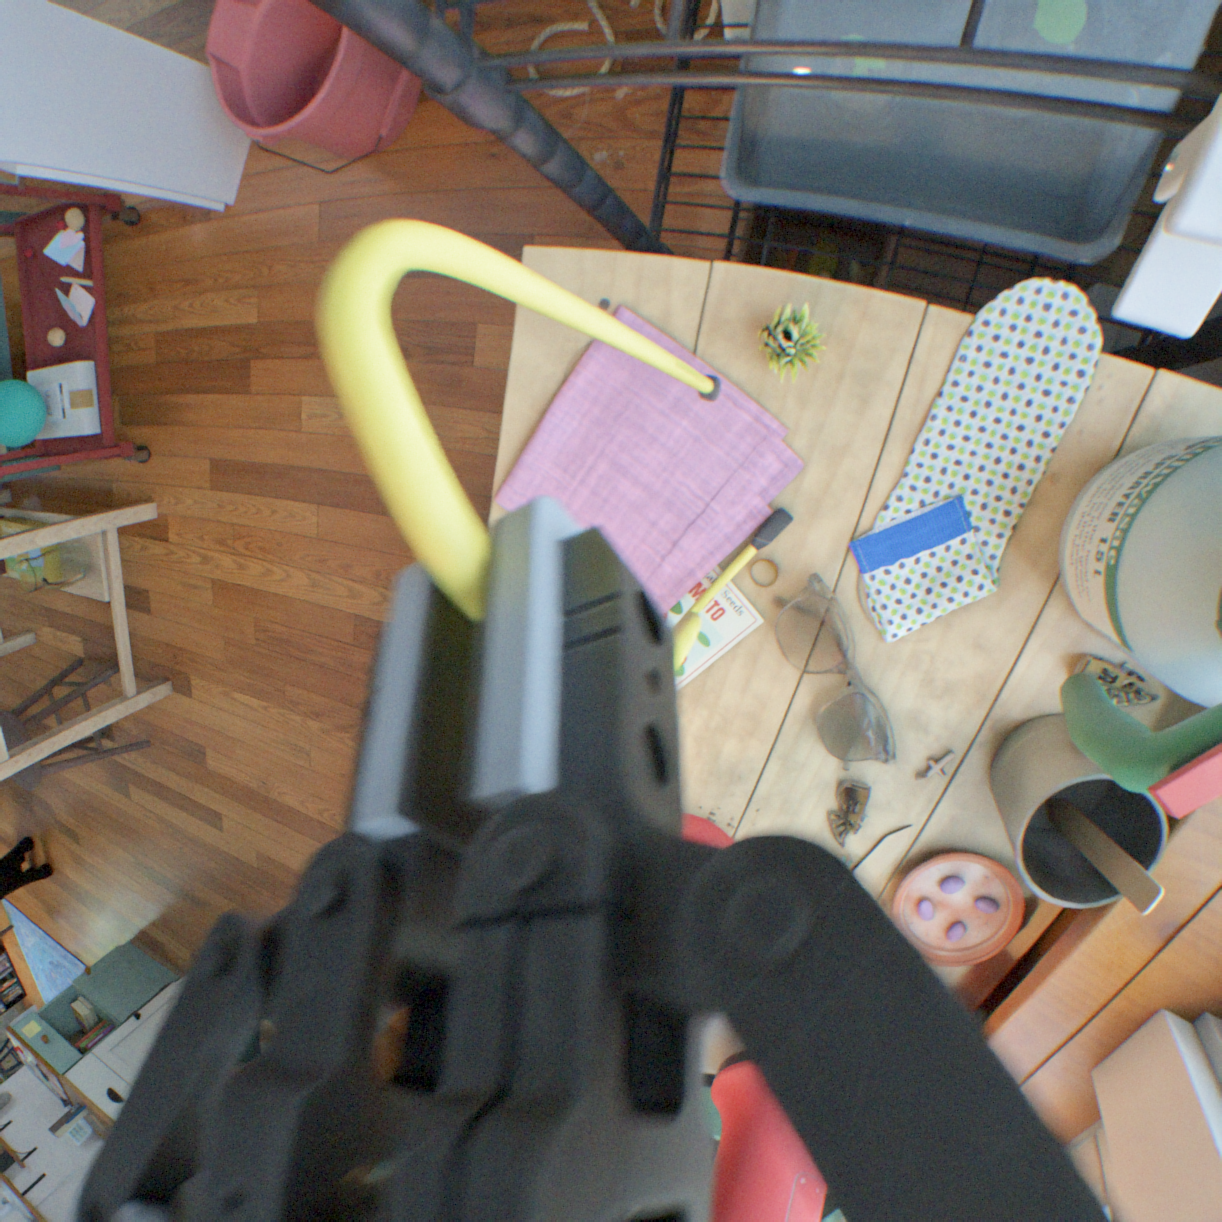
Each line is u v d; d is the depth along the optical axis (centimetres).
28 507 200.1
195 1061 7.5
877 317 25.8
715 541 38.4
